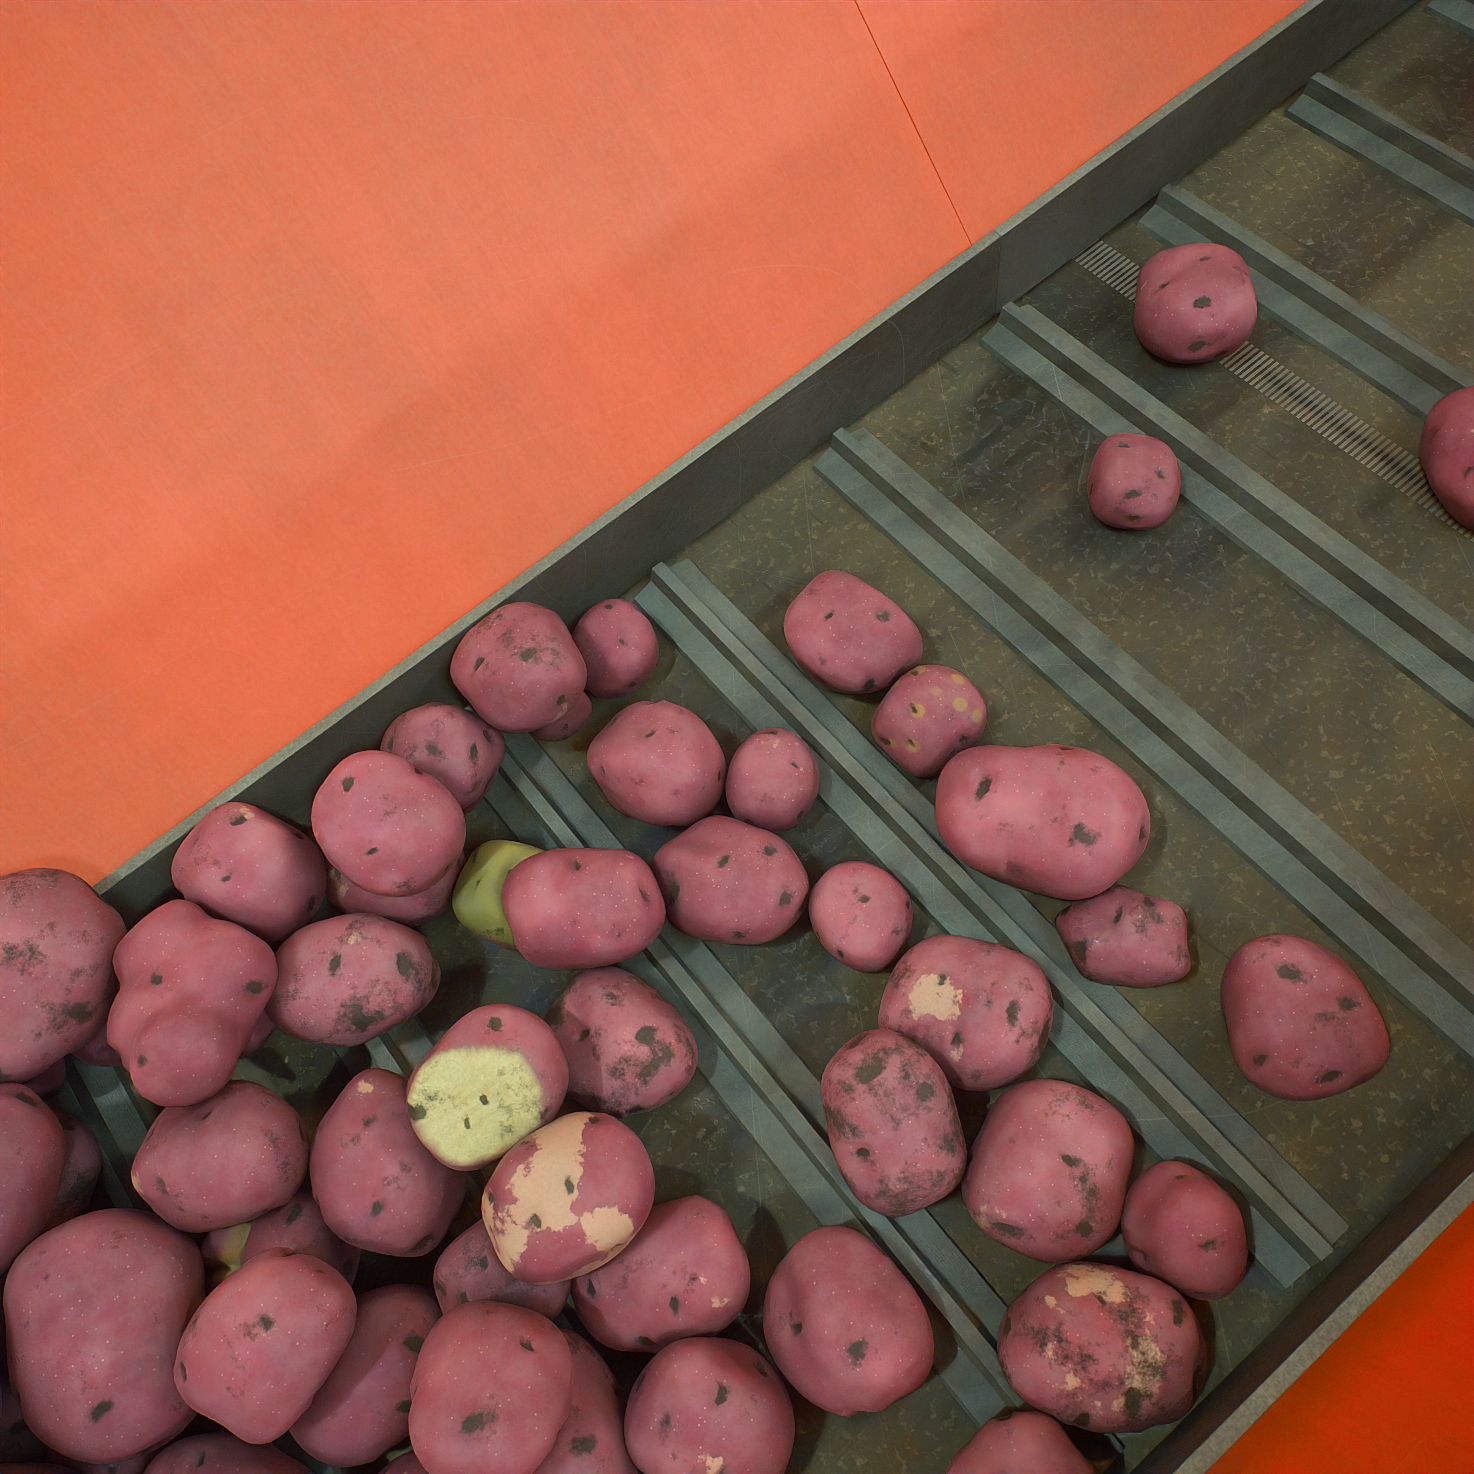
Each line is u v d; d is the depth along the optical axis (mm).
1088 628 760
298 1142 619
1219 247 815
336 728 721
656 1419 553
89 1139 661
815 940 705
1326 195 888
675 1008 691
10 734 688
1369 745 713
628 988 657
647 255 764
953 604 785
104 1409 562
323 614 736
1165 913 642
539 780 760
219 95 663
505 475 759
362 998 651
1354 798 701
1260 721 727
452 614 764
